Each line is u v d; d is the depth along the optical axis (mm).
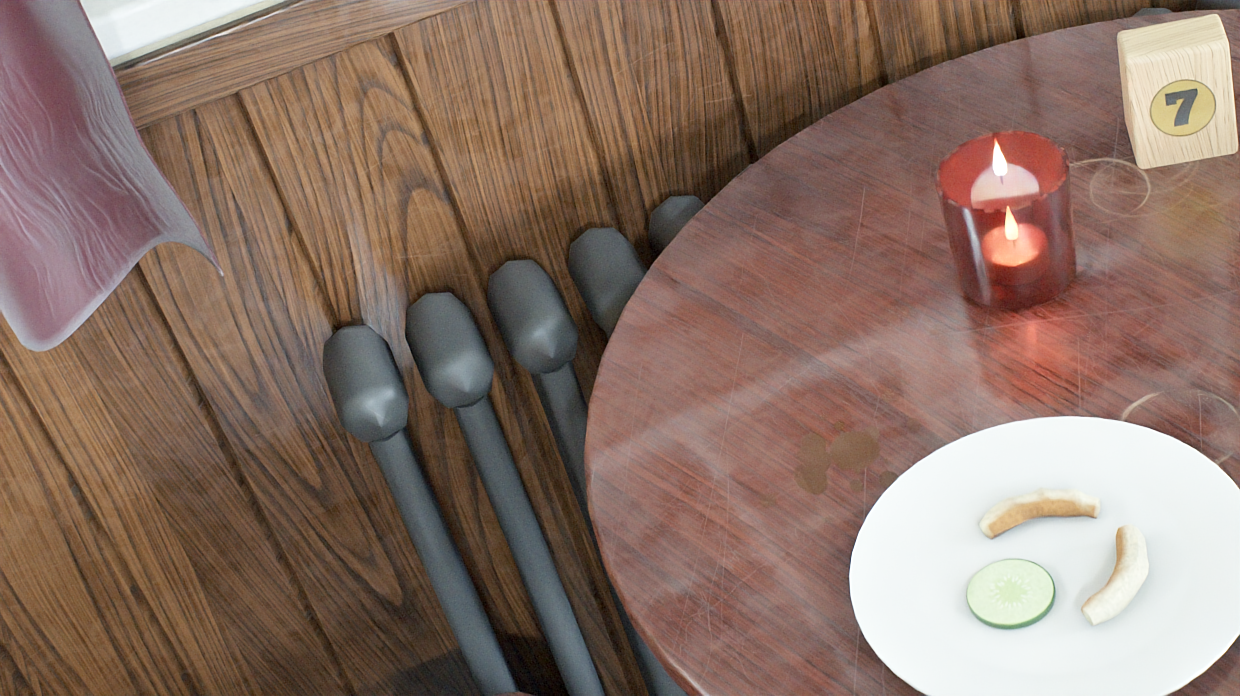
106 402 1422
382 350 1381
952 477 1078
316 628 1601
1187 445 1068
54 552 1481
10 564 1475
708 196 1481
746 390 1183
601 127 1421
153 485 1474
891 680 998
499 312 1383
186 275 1386
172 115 1304
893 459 1112
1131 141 1259
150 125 1316
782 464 1130
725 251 1286
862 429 1135
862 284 1229
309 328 1440
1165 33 1219
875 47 1457
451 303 1392
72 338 1386
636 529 1119
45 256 1171
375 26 1313
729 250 1285
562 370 1365
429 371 1348
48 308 1178
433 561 1425
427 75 1356
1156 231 1201
